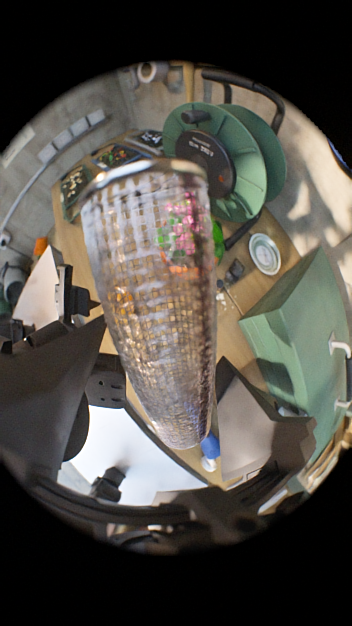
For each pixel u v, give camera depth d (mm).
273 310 160
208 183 225
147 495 244
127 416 292
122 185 386
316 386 120
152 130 400
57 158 352
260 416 55
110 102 231
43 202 503
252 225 321
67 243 375
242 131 88
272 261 309
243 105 100
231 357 301
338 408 95
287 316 141
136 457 274
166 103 223
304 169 124
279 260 294
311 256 166
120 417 293
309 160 92
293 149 109
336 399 101
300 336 136
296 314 140
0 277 478
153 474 261
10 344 61
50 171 383
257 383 286
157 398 66
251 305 310
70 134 280
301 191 179
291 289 155
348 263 129
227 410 77
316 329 133
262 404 60
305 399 125
